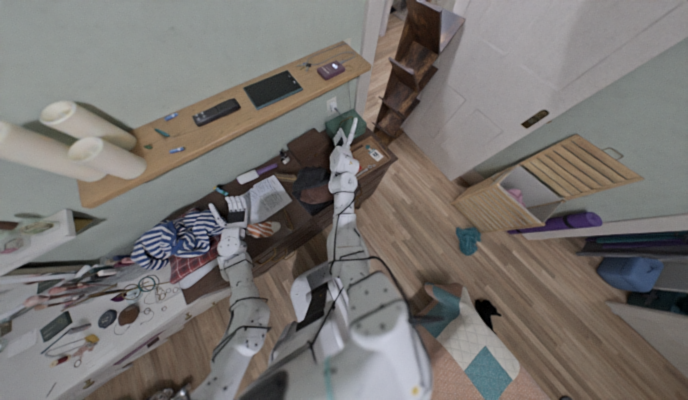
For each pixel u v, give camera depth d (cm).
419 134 196.3
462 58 123.6
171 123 54.1
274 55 61.1
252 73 61.3
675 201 91.9
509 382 85.9
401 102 159.4
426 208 180.3
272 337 137.5
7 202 48.9
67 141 46.7
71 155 38.3
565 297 152.2
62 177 52.0
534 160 127.6
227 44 51.1
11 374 71.8
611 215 114.6
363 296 31.1
